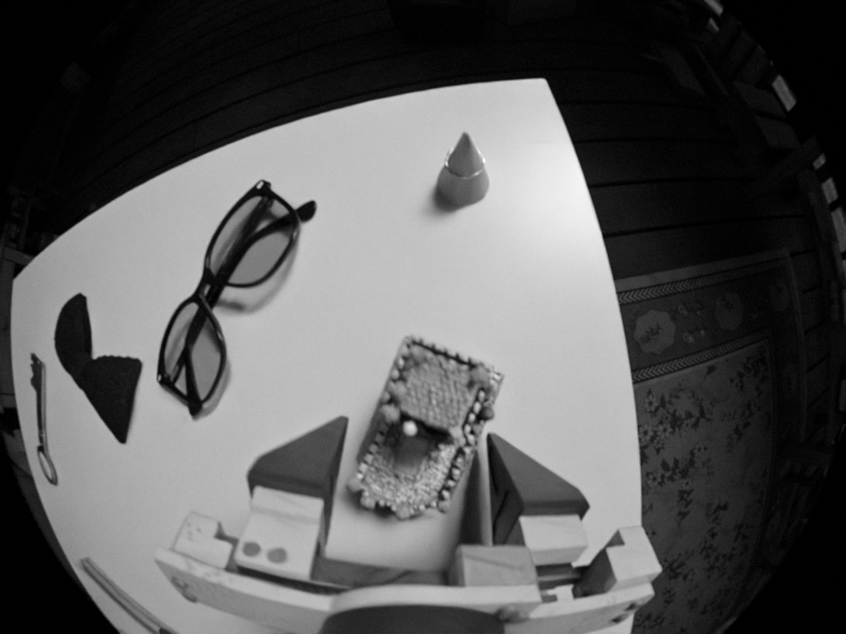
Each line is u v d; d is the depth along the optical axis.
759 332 0.852
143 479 0.199
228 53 1.107
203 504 0.195
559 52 0.998
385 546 0.185
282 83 1.058
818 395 0.795
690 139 0.939
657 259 0.911
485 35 1.022
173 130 1.085
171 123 1.089
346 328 0.198
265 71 1.073
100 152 1.130
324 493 0.110
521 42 1.011
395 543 0.185
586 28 1.004
